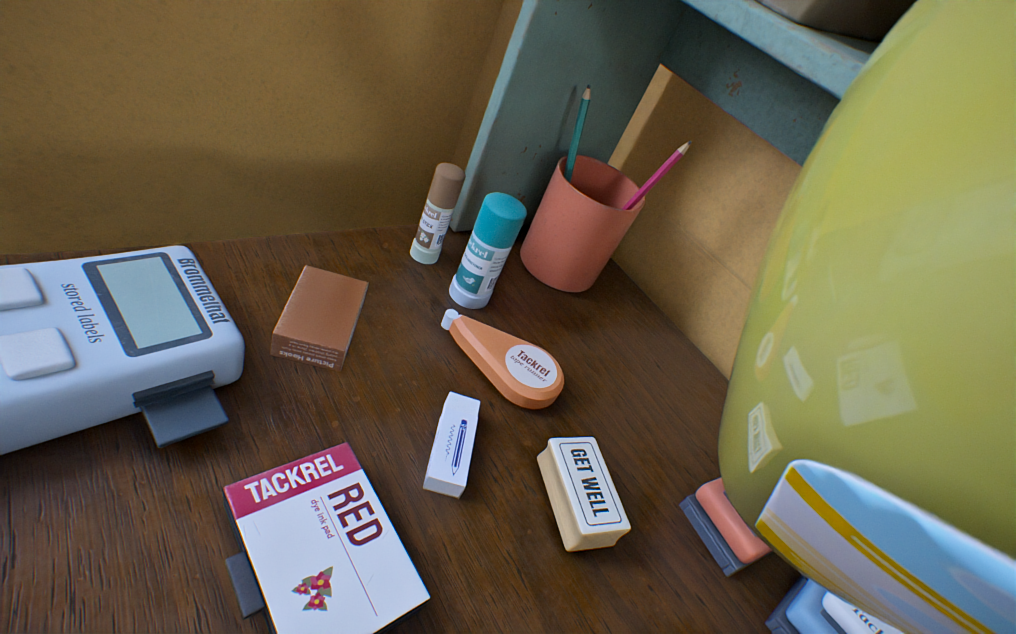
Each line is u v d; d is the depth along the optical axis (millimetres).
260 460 312
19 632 240
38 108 545
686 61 498
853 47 302
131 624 246
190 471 295
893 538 54
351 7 621
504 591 308
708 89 486
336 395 359
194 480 292
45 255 360
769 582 375
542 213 502
